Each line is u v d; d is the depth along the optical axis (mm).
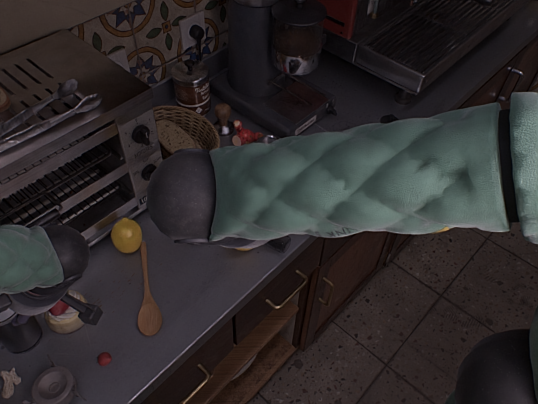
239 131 1294
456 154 275
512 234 2271
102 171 1108
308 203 321
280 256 1085
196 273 1052
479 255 2191
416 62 1428
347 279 1701
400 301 2032
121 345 947
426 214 294
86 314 746
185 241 391
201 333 965
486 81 1575
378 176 298
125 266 1060
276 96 1364
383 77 1391
